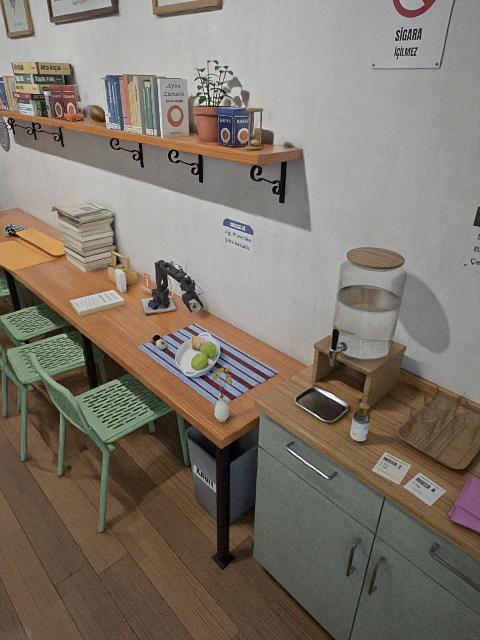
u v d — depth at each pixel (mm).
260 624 1644
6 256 2862
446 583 1070
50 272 2649
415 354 1433
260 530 1658
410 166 1253
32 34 2673
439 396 1392
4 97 2816
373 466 1154
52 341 2531
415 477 1124
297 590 1597
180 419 2139
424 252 1302
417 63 1153
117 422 1947
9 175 3830
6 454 2361
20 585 1758
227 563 1839
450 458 1178
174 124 1730
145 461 2330
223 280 2062
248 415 1545
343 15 1259
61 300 2319
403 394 1422
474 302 1241
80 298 2283
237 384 1696
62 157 2929
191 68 1775
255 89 1571
